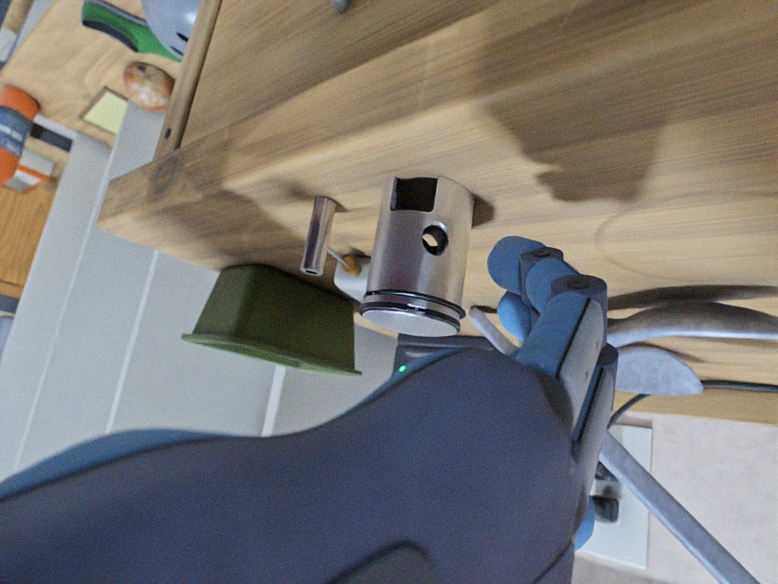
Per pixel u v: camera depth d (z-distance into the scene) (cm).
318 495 6.1
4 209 238.8
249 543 5.5
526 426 7.5
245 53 32.5
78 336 101.3
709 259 22.8
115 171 108.1
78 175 134.0
